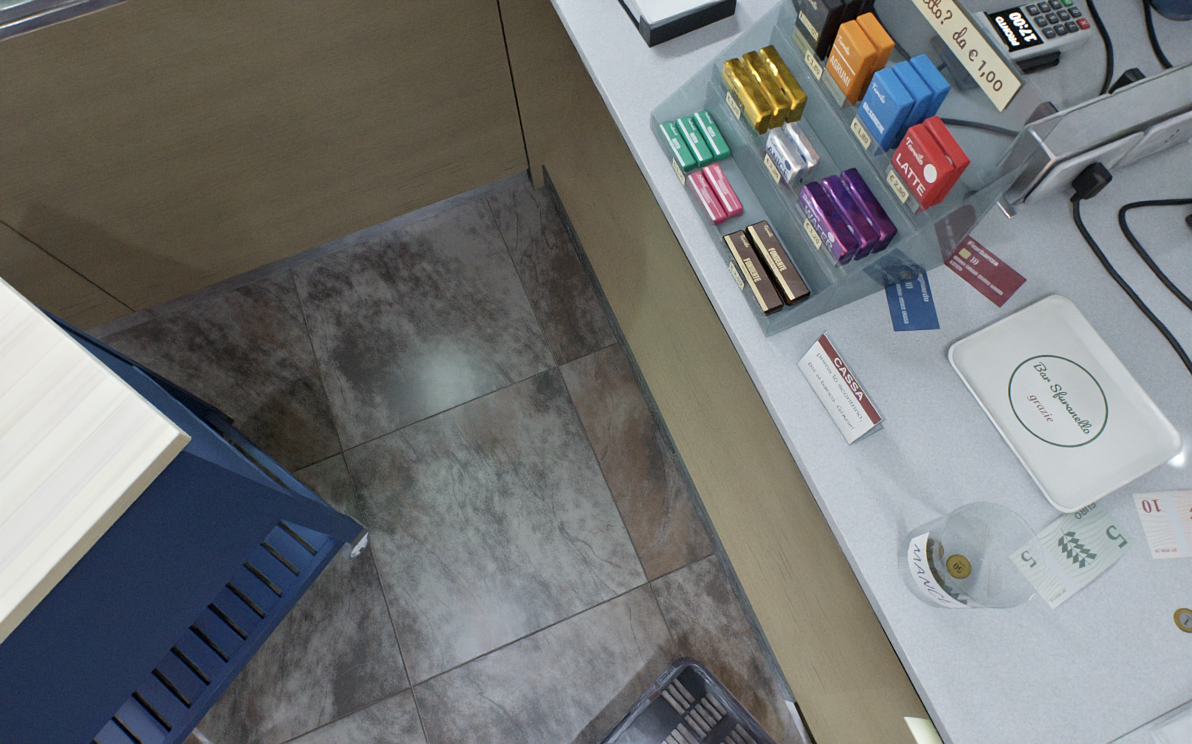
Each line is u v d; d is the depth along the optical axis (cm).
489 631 164.1
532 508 174.4
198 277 183.7
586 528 172.3
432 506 175.3
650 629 163.4
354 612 166.5
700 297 146.1
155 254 170.5
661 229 154.0
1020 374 78.3
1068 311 80.5
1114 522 72.5
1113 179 87.8
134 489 86.8
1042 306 80.8
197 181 156.3
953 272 83.7
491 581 168.3
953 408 77.6
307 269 201.0
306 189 171.8
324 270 200.7
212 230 171.1
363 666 162.0
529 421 182.7
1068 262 83.7
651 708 155.9
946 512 73.4
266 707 159.3
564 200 194.0
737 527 155.9
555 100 179.3
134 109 135.2
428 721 157.4
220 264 182.8
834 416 76.7
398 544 172.0
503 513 174.2
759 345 80.9
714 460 158.9
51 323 94.7
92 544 85.8
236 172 158.5
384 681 160.7
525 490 176.1
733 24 98.8
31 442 88.0
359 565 170.4
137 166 146.7
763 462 142.4
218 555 116.8
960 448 75.9
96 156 140.8
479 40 153.5
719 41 97.7
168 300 192.2
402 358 190.1
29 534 83.8
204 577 116.8
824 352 74.0
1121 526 72.4
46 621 90.8
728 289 83.7
